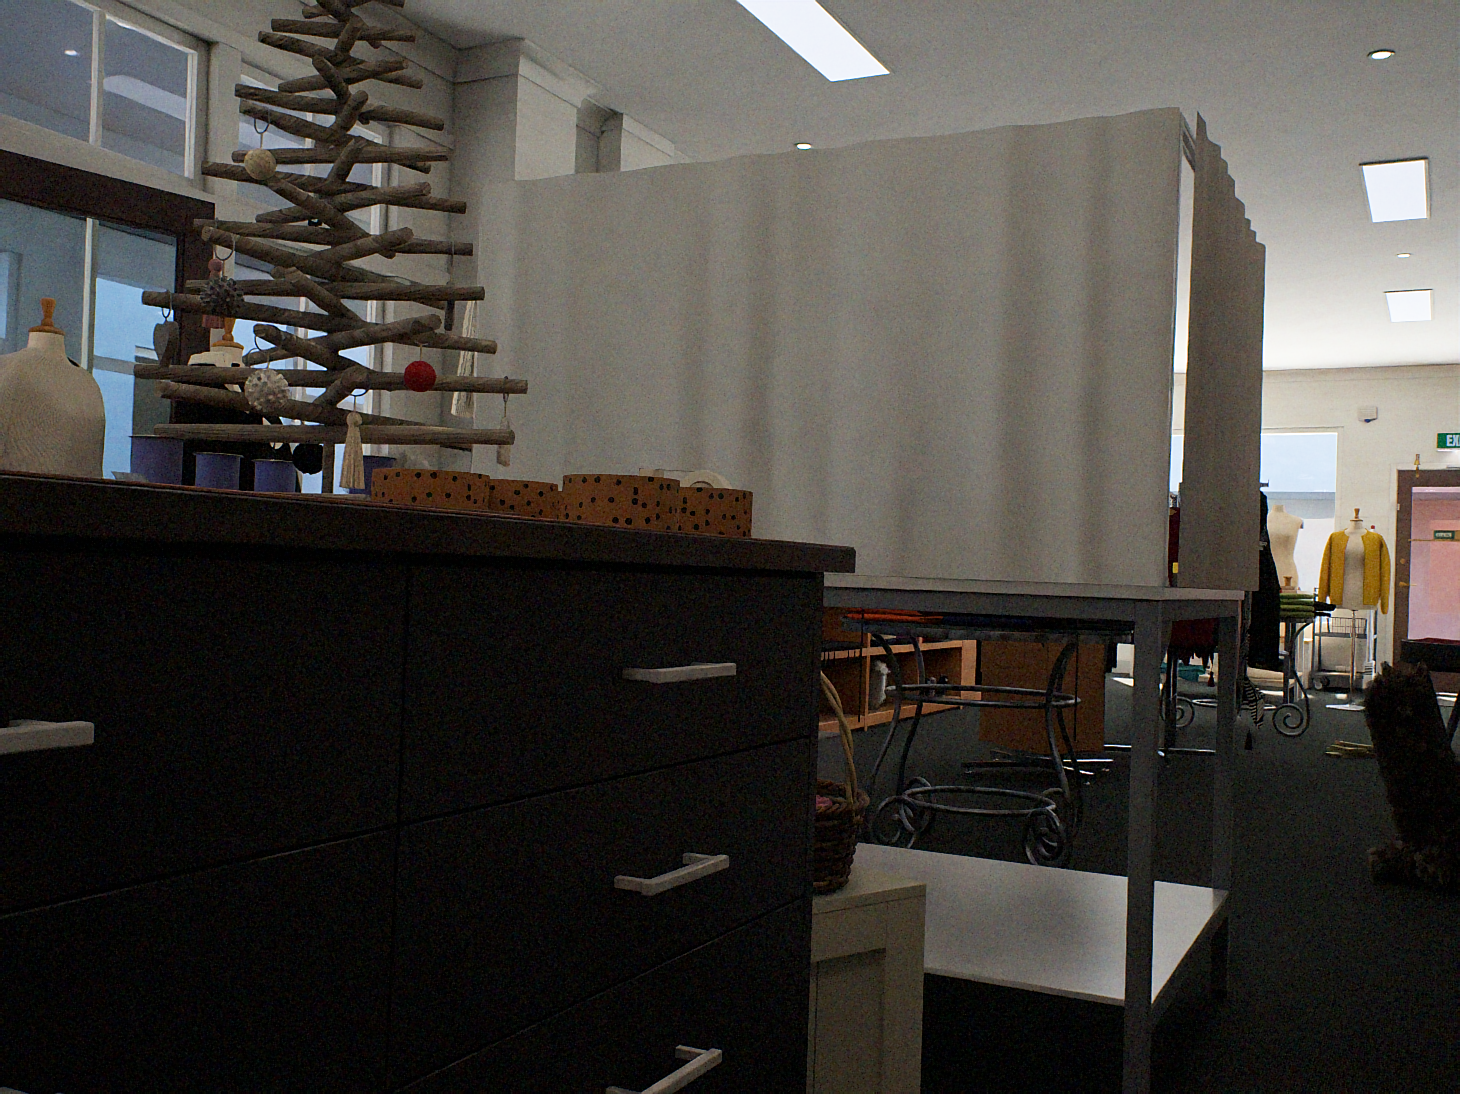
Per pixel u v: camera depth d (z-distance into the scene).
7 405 3.821
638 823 1.302
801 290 2.386
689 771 1.388
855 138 7.006
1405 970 3.308
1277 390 13.862
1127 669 14.401
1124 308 2.148
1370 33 5.523
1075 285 2.179
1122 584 2.141
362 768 0.965
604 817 1.248
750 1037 1.529
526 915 1.145
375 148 1.627
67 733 0.708
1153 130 2.133
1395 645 13.329
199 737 0.839
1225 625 3.026
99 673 0.776
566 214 2.594
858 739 7.542
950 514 2.269
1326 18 5.391
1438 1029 2.869
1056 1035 2.715
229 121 5.016
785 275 2.401
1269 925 3.690
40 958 0.749
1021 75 6.071
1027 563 2.212
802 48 5.833
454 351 6.097
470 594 1.067
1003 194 2.229
